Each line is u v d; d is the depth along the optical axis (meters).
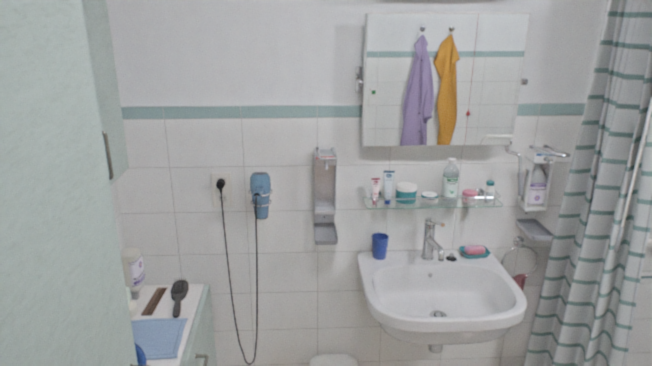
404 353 2.385
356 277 2.227
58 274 0.699
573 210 2.059
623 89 1.694
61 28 0.719
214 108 1.933
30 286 0.626
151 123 1.942
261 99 1.939
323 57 1.896
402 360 2.399
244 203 2.077
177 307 1.713
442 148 2.037
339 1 1.829
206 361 1.579
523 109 1.996
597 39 1.923
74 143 0.756
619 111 1.719
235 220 2.102
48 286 0.671
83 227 0.783
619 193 1.750
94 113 0.833
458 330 1.721
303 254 2.174
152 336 1.588
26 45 0.625
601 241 1.885
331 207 2.085
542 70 1.954
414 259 2.113
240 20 1.835
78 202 0.767
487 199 2.009
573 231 2.103
